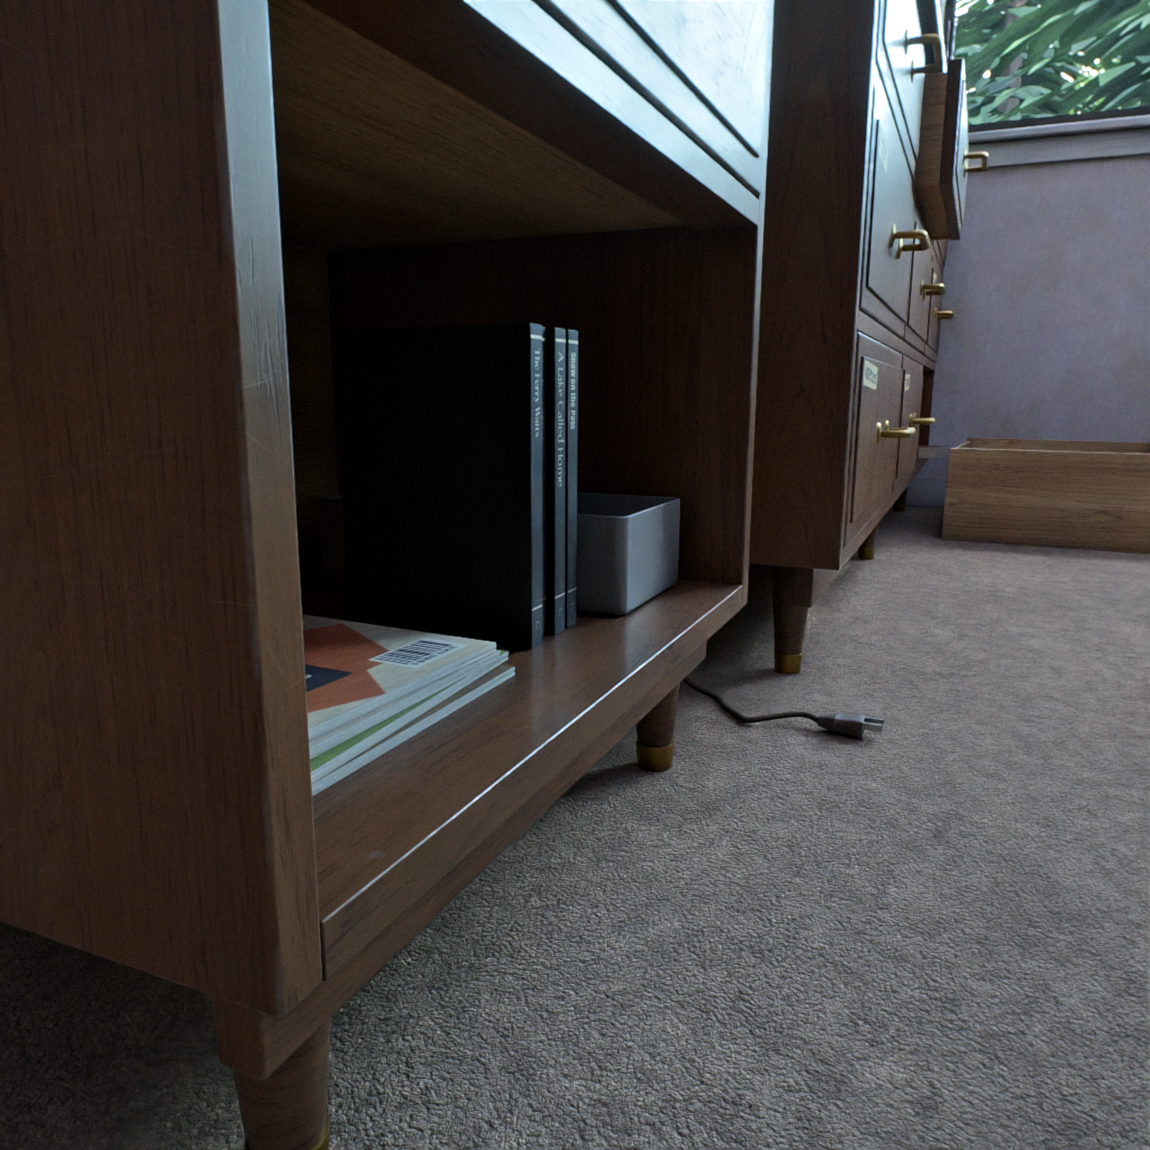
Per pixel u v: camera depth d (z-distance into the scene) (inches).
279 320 8.94
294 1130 13.11
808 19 32.22
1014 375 92.09
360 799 13.52
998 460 72.68
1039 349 90.79
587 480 30.35
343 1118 15.09
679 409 28.64
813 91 32.57
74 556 9.86
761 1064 16.35
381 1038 16.96
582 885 22.26
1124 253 86.51
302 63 14.05
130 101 8.43
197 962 10.25
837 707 35.00
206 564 9.09
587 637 22.54
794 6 32.32
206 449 8.82
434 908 14.89
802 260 33.75
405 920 14.10
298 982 10.08
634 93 16.95
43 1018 17.45
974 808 26.51
